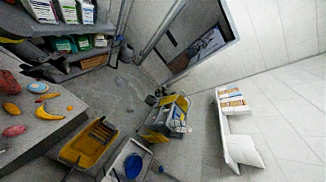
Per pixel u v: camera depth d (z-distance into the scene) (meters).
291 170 0.543
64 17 0.639
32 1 0.480
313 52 0.932
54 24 0.635
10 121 0.415
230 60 1.307
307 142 0.578
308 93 0.752
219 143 0.924
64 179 0.457
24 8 0.554
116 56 1.924
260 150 0.692
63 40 0.790
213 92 1.631
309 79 0.820
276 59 1.089
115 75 1.747
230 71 1.407
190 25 2.252
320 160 0.506
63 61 0.335
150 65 2.684
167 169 1.098
